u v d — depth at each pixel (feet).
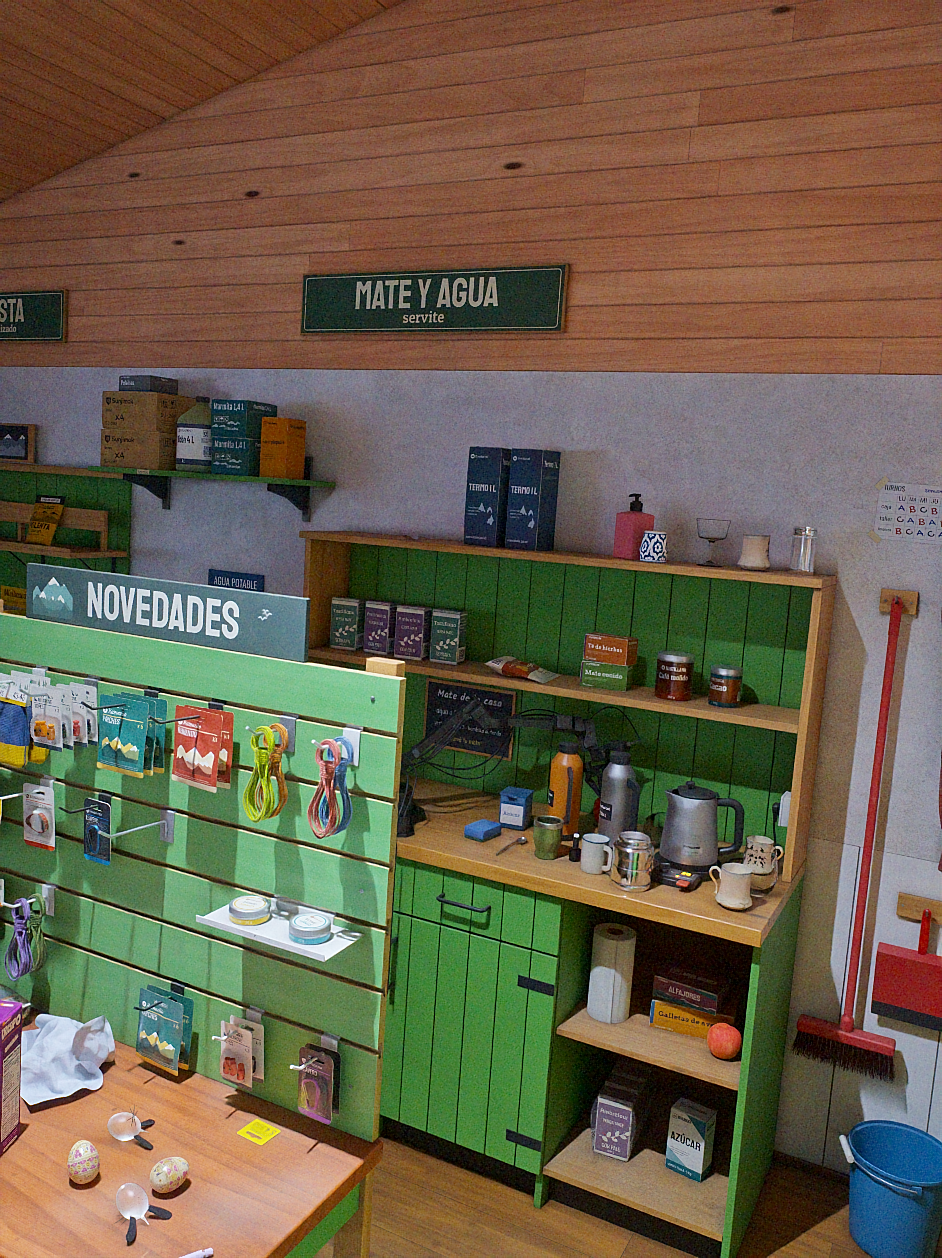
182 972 5.855
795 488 9.278
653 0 9.511
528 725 9.840
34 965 6.295
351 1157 5.225
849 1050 9.190
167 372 12.463
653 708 9.216
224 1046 5.573
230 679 5.532
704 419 9.597
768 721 8.766
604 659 9.692
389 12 10.742
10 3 9.662
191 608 5.642
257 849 5.539
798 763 8.681
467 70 10.398
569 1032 8.709
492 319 10.420
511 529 9.963
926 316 8.691
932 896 9.024
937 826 8.962
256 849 5.542
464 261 10.576
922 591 8.870
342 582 11.349
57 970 6.324
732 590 9.550
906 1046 9.219
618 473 10.012
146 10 10.098
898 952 9.008
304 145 11.337
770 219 9.196
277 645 5.397
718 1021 8.676
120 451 11.827
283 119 11.434
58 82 11.048
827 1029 9.248
